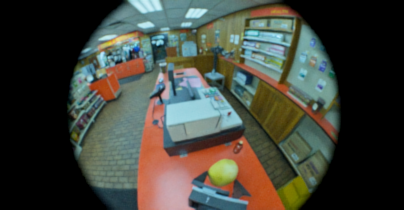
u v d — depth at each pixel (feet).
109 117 6.415
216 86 10.170
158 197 1.021
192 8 5.515
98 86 6.694
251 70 5.795
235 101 8.066
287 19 2.548
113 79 7.843
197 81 3.880
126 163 3.848
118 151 4.281
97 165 3.295
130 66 13.098
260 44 5.009
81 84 4.933
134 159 4.095
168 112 1.238
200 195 0.413
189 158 1.543
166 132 1.536
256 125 5.990
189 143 1.407
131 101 8.196
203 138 1.463
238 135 1.702
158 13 5.622
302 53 2.542
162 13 5.847
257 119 5.834
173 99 1.862
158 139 1.810
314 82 2.574
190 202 0.423
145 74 14.456
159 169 1.359
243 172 1.334
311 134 3.023
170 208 0.923
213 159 1.532
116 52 10.937
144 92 9.455
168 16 7.102
